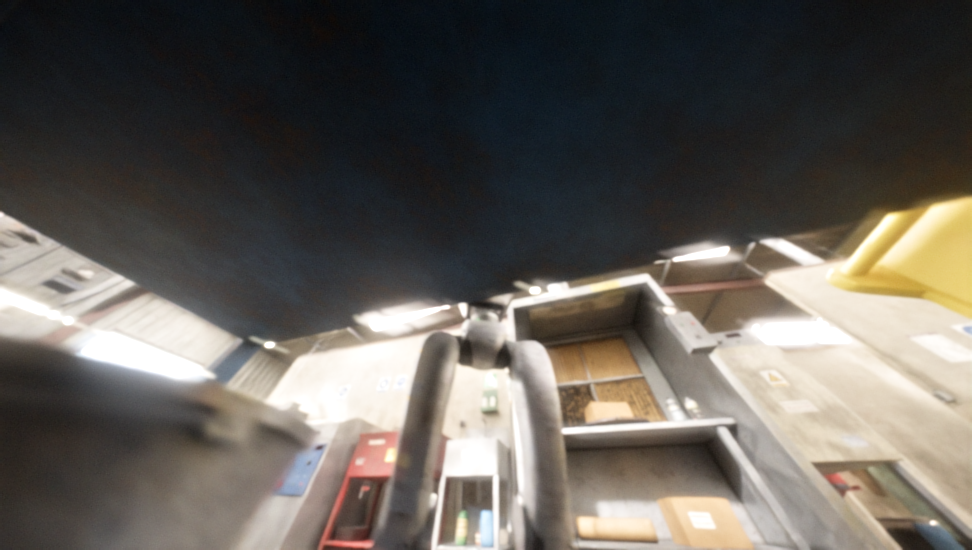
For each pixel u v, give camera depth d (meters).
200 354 6.365
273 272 0.458
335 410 3.456
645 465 1.722
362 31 0.227
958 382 1.810
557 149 0.298
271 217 0.373
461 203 0.351
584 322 2.591
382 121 0.279
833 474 1.641
